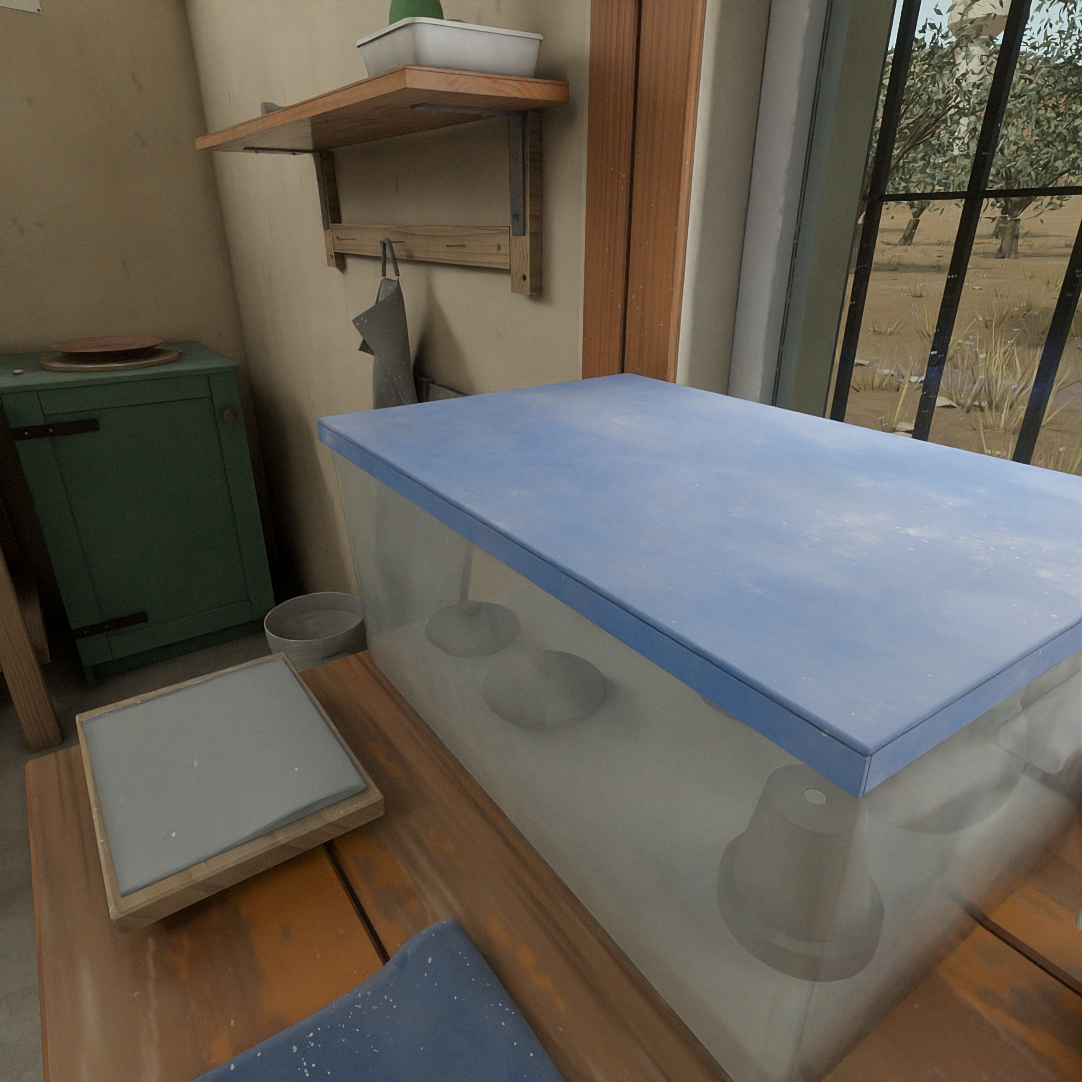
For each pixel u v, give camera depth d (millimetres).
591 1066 368
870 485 445
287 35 1409
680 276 728
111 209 1955
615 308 808
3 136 1795
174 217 2039
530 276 913
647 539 370
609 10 719
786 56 677
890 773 241
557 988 404
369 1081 357
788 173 704
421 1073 357
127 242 1998
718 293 766
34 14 1758
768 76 696
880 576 332
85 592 1792
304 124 960
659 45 679
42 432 1633
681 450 513
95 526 1762
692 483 449
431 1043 366
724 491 436
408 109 826
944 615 299
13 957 1215
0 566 1509
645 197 734
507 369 1041
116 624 1856
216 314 2176
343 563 1922
